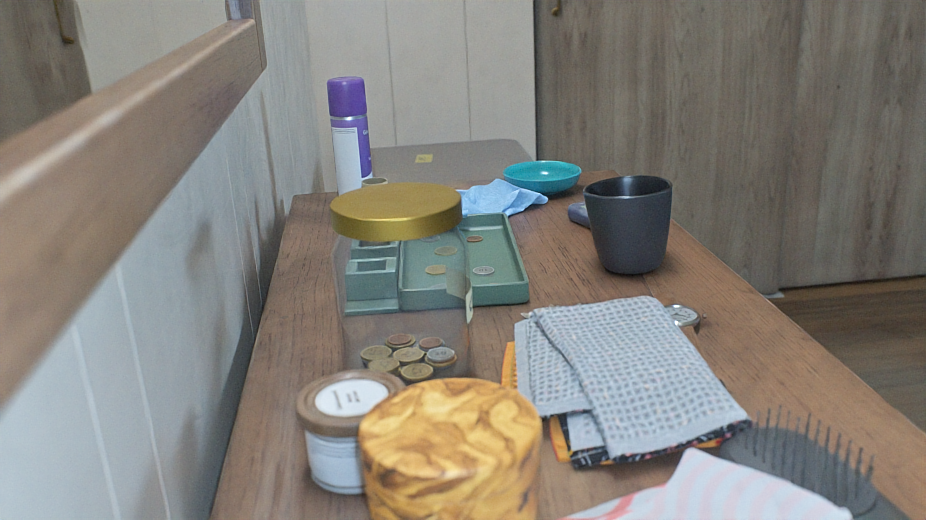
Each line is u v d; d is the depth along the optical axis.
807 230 2.752
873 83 2.607
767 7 2.447
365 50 2.054
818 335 2.501
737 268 2.726
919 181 2.742
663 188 0.831
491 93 2.129
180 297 0.540
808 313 2.647
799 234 2.753
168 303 0.509
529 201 1.039
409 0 2.028
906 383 2.216
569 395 0.558
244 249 0.808
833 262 2.805
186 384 0.536
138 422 0.429
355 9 2.019
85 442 0.354
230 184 0.763
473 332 0.723
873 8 2.526
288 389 0.643
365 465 0.428
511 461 0.410
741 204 2.650
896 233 2.797
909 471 0.511
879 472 0.511
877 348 2.407
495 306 0.773
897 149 2.694
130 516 0.404
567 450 0.544
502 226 0.970
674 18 2.424
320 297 0.812
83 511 0.345
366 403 0.517
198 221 0.613
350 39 2.041
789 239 2.755
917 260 2.843
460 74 2.103
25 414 0.299
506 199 1.027
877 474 0.510
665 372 0.557
